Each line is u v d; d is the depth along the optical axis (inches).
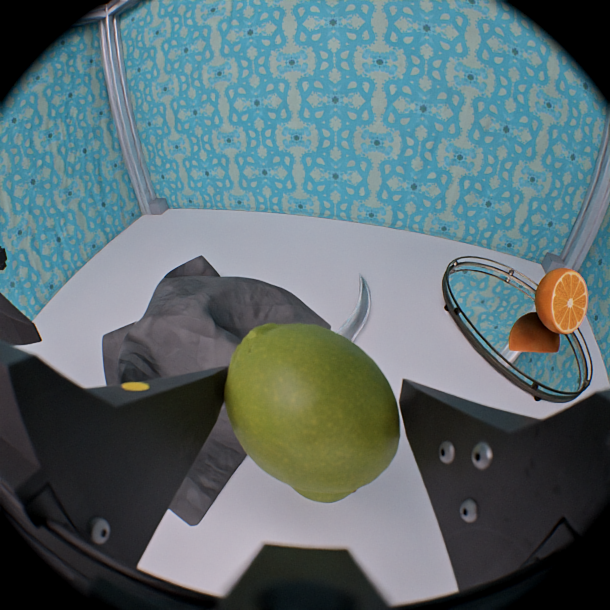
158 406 2.25
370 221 21.41
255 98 16.48
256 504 8.40
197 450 2.92
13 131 8.99
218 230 22.13
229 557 6.83
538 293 12.10
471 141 14.07
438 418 2.61
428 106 13.55
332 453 2.69
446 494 2.16
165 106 18.11
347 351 3.31
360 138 16.83
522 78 9.17
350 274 17.19
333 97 15.16
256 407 2.90
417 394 3.15
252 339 3.56
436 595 5.10
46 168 13.65
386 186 18.84
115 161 20.64
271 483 9.00
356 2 9.42
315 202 21.76
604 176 9.26
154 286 17.44
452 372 11.88
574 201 12.87
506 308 13.84
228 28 12.29
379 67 12.67
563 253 15.71
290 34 12.21
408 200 19.01
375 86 13.76
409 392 3.42
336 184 20.05
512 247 18.03
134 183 23.58
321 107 15.93
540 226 15.71
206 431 3.15
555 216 14.53
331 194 20.80
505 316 13.41
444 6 7.76
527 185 14.23
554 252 16.41
